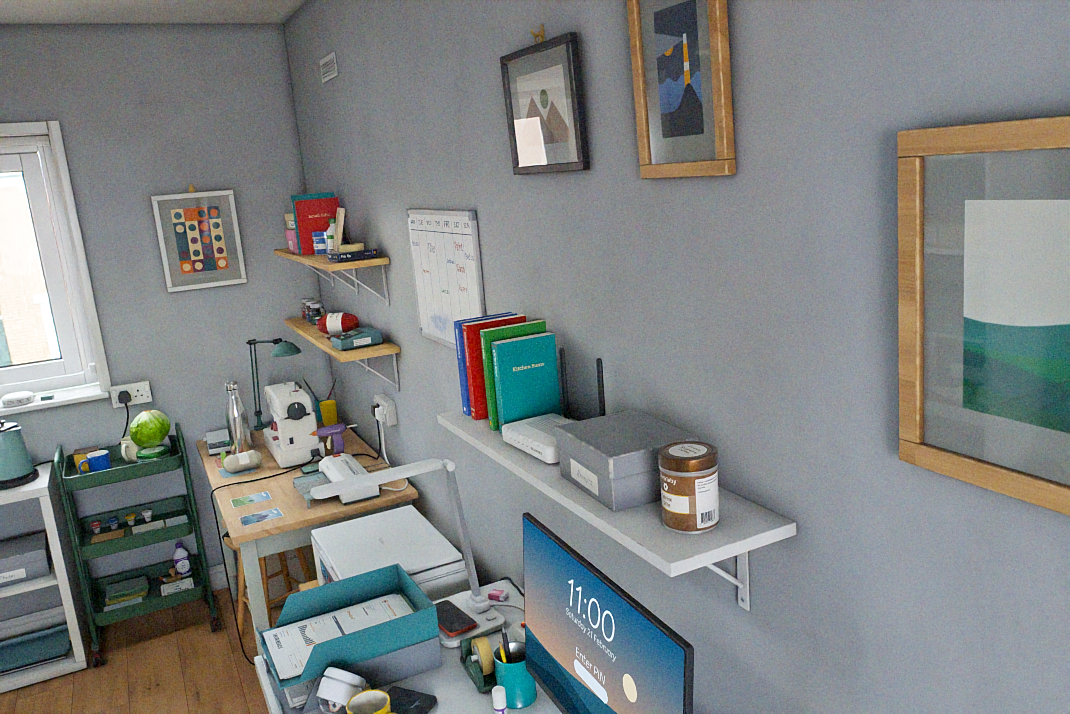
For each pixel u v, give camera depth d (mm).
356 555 2301
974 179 859
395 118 2502
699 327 1343
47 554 3334
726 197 1231
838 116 1022
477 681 1735
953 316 912
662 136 1327
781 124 1109
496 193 1950
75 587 3425
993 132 821
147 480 3669
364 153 2853
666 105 1301
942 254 909
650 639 1189
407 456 3020
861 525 1103
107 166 3411
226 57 3544
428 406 2695
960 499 959
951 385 931
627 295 1519
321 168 3441
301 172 3755
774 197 1143
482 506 2400
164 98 3464
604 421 1456
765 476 1260
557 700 1517
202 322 3668
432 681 1790
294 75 3590
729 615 1405
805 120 1070
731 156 1194
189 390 3688
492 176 1954
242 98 3597
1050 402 833
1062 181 781
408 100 2374
